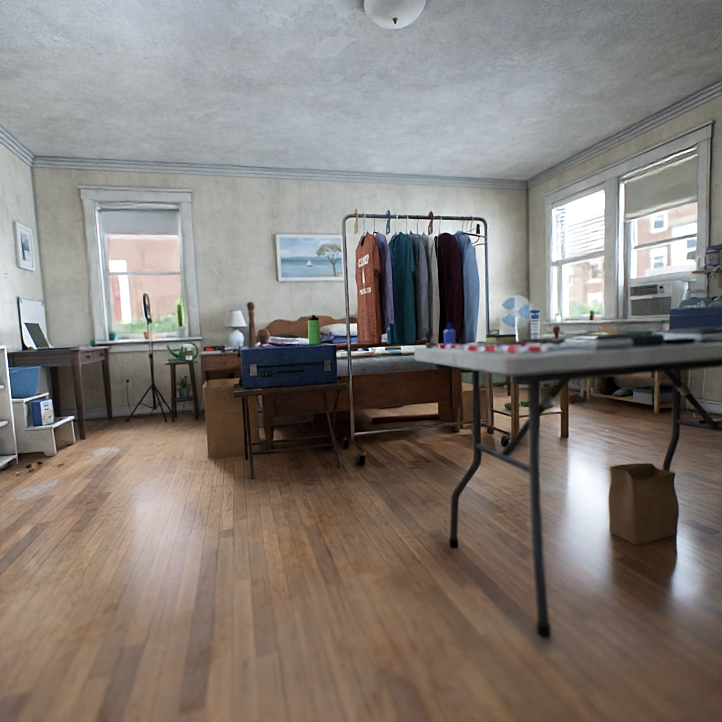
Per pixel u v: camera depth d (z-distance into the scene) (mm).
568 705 968
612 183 4435
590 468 2476
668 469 1895
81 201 4426
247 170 4787
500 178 5518
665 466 1897
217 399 2983
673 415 1792
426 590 1407
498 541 1700
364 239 2863
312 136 4084
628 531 1653
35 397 3307
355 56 2903
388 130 4026
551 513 1925
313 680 1066
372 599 1372
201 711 992
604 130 4223
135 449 3309
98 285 4493
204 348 4608
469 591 1392
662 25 2721
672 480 1683
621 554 1571
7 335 3651
